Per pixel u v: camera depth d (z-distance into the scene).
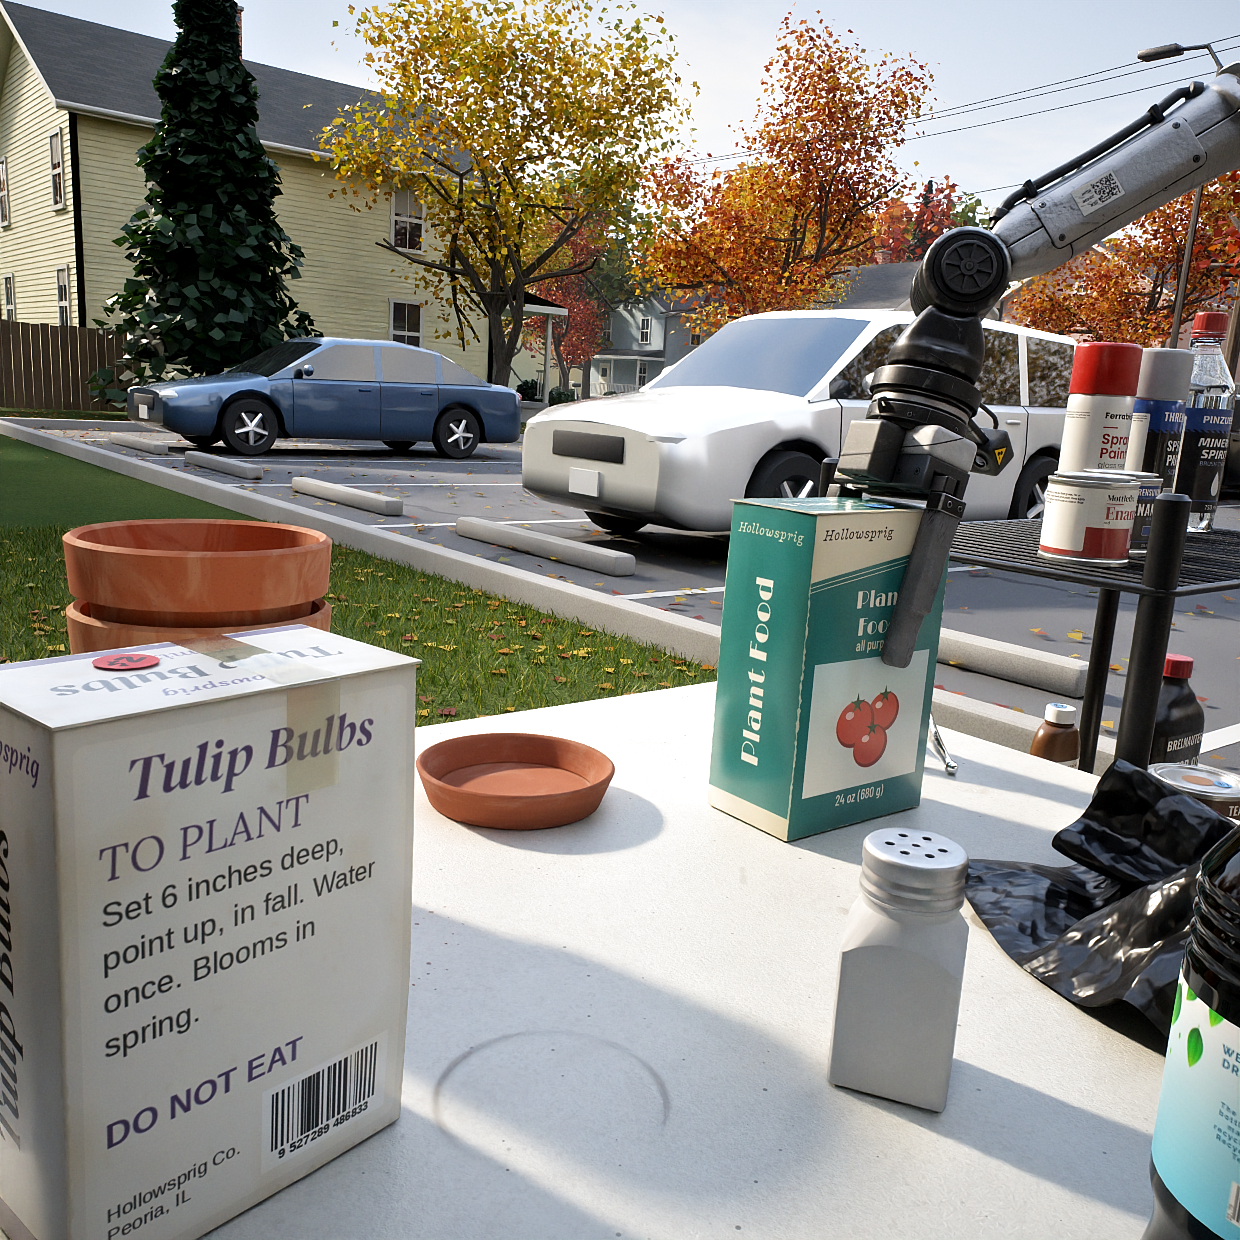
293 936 0.352
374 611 4.945
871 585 0.680
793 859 0.659
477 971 0.512
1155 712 0.877
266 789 0.335
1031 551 1.042
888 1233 0.368
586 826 0.689
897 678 0.713
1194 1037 0.272
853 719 0.695
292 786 0.342
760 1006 0.498
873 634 0.690
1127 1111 0.441
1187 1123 0.273
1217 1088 0.264
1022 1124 0.428
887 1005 0.428
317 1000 0.365
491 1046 0.456
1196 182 0.709
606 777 0.704
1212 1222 0.267
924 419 0.700
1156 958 0.491
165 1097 0.328
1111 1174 0.404
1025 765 0.863
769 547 0.672
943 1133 0.420
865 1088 0.437
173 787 0.312
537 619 4.987
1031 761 0.874
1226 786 1.244
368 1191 0.372
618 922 0.567
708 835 0.687
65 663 0.343
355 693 0.355
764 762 0.689
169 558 0.502
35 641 4.075
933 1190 0.389
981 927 0.588
